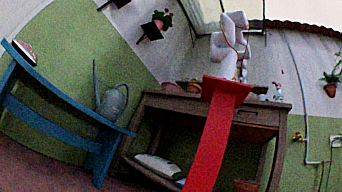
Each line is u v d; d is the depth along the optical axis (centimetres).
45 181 26.0
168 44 146.3
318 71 77.8
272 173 39.1
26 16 29.4
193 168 36.8
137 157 88.4
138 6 98.6
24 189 12.2
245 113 64.0
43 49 43.2
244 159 86.3
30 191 14.1
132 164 77.4
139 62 110.2
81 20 59.8
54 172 37.2
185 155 113.8
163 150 127.2
